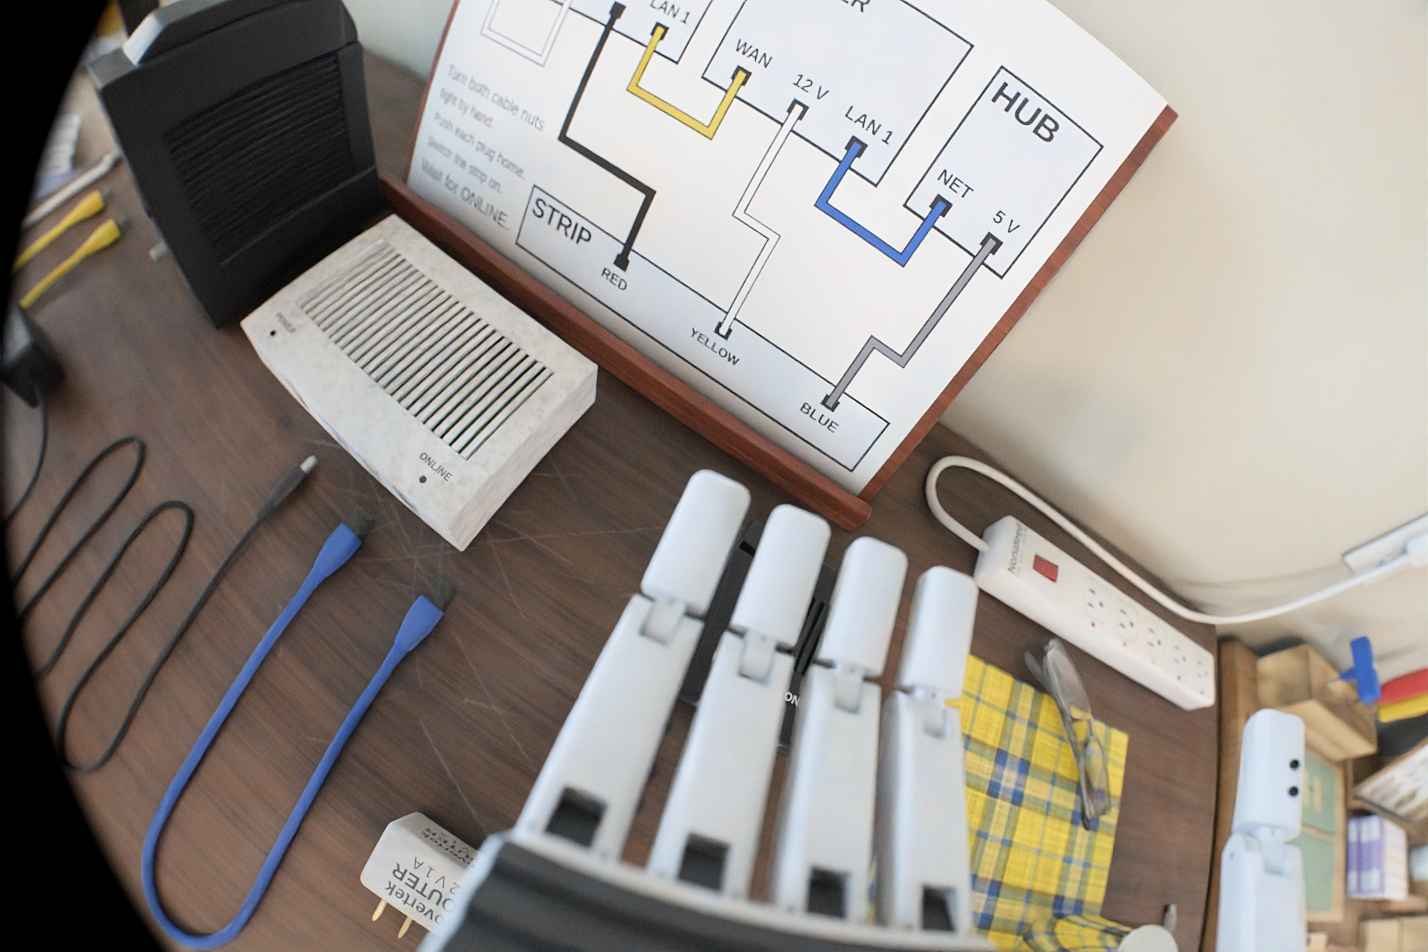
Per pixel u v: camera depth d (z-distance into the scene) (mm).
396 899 108
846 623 105
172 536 129
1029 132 233
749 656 96
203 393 163
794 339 301
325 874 112
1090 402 394
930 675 105
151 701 93
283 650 148
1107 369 368
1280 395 322
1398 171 192
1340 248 239
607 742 68
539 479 260
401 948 113
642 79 242
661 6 222
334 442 204
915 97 233
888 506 367
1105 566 450
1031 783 302
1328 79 183
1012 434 447
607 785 63
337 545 178
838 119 243
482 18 227
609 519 270
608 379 311
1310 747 487
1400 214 206
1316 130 204
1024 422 433
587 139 261
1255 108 213
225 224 156
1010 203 250
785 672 95
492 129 262
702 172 264
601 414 298
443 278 243
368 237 226
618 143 260
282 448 185
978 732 306
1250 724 95
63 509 84
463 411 219
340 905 109
